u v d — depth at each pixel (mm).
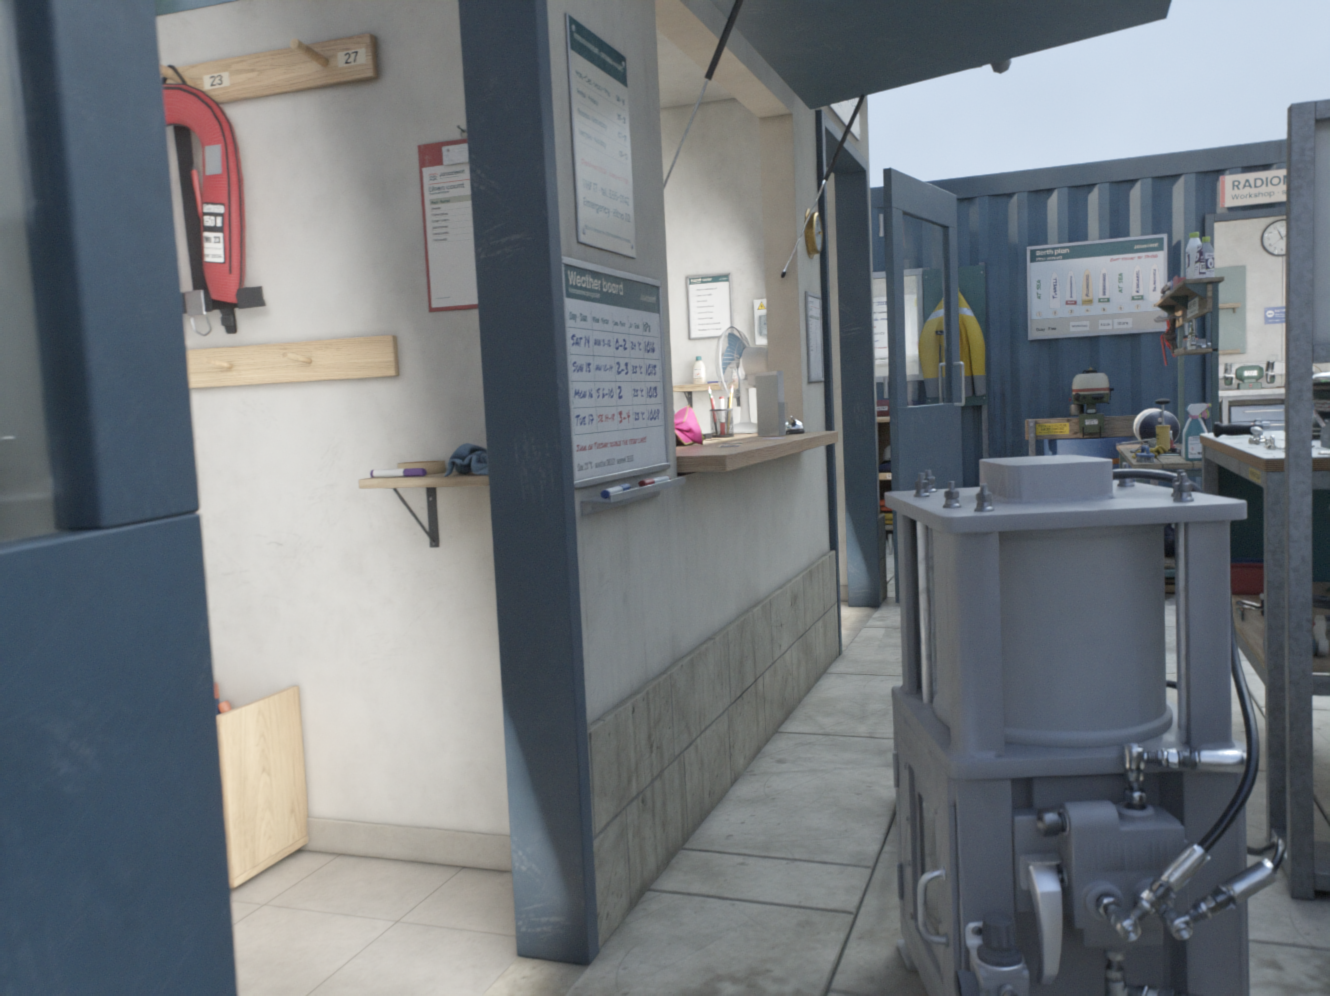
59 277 855
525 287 1972
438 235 2408
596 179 2202
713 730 2817
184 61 2591
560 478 1985
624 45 2374
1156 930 1579
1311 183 2081
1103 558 1628
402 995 1993
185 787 966
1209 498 1639
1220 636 1604
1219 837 1470
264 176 2549
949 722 1770
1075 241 7694
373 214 2462
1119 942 1582
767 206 3925
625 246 2343
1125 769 1594
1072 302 7697
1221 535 1591
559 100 2060
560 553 1999
